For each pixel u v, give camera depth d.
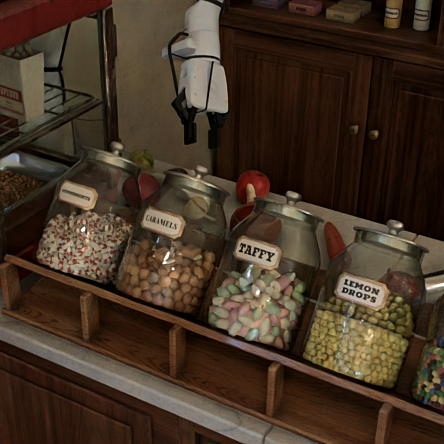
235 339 1.282
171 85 2.841
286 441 1.255
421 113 2.721
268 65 2.923
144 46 2.647
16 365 1.530
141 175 1.780
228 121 3.102
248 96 3.016
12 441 1.634
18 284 1.490
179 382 1.344
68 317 1.477
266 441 1.261
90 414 1.474
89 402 1.469
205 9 1.793
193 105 1.755
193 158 3.100
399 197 2.889
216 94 1.794
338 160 2.952
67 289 1.547
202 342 1.426
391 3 2.746
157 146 2.866
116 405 1.435
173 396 1.332
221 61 3.008
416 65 2.660
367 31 2.754
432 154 2.762
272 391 1.254
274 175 3.105
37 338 1.447
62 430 1.536
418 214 2.880
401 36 2.718
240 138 3.110
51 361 1.440
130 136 2.711
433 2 2.847
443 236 2.869
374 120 2.811
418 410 1.164
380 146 2.840
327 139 2.932
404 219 2.915
